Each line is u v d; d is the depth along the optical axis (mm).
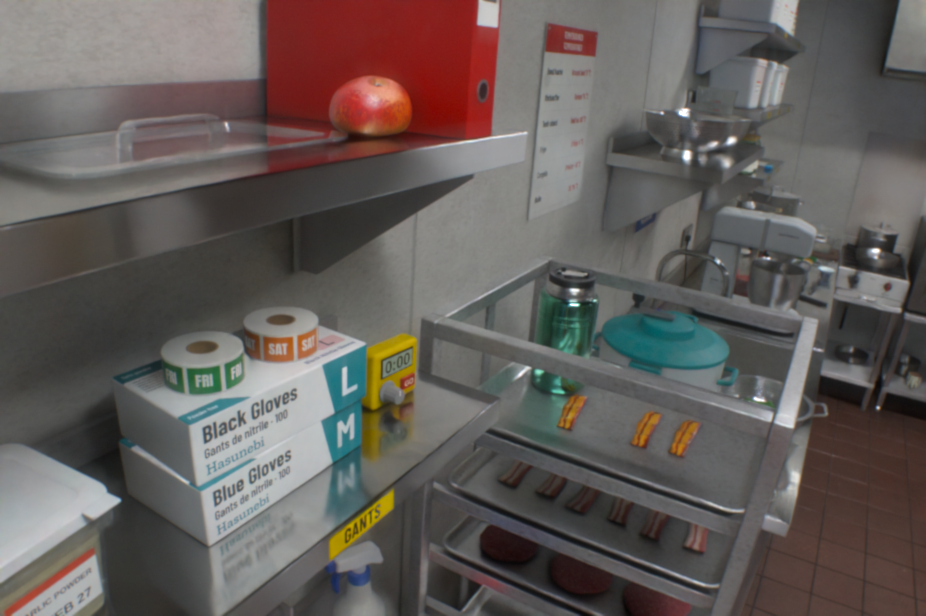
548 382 1141
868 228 3913
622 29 1710
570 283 1082
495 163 686
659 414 1082
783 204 4087
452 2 590
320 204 477
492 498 1083
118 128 601
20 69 522
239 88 711
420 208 762
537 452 945
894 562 2627
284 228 852
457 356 1357
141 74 622
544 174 1487
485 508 1028
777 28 2279
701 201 3162
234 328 820
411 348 823
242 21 708
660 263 2366
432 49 615
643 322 1732
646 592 1053
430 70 622
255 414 579
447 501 1064
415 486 714
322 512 622
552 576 1089
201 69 680
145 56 620
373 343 1090
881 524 2863
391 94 592
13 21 507
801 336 970
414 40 622
